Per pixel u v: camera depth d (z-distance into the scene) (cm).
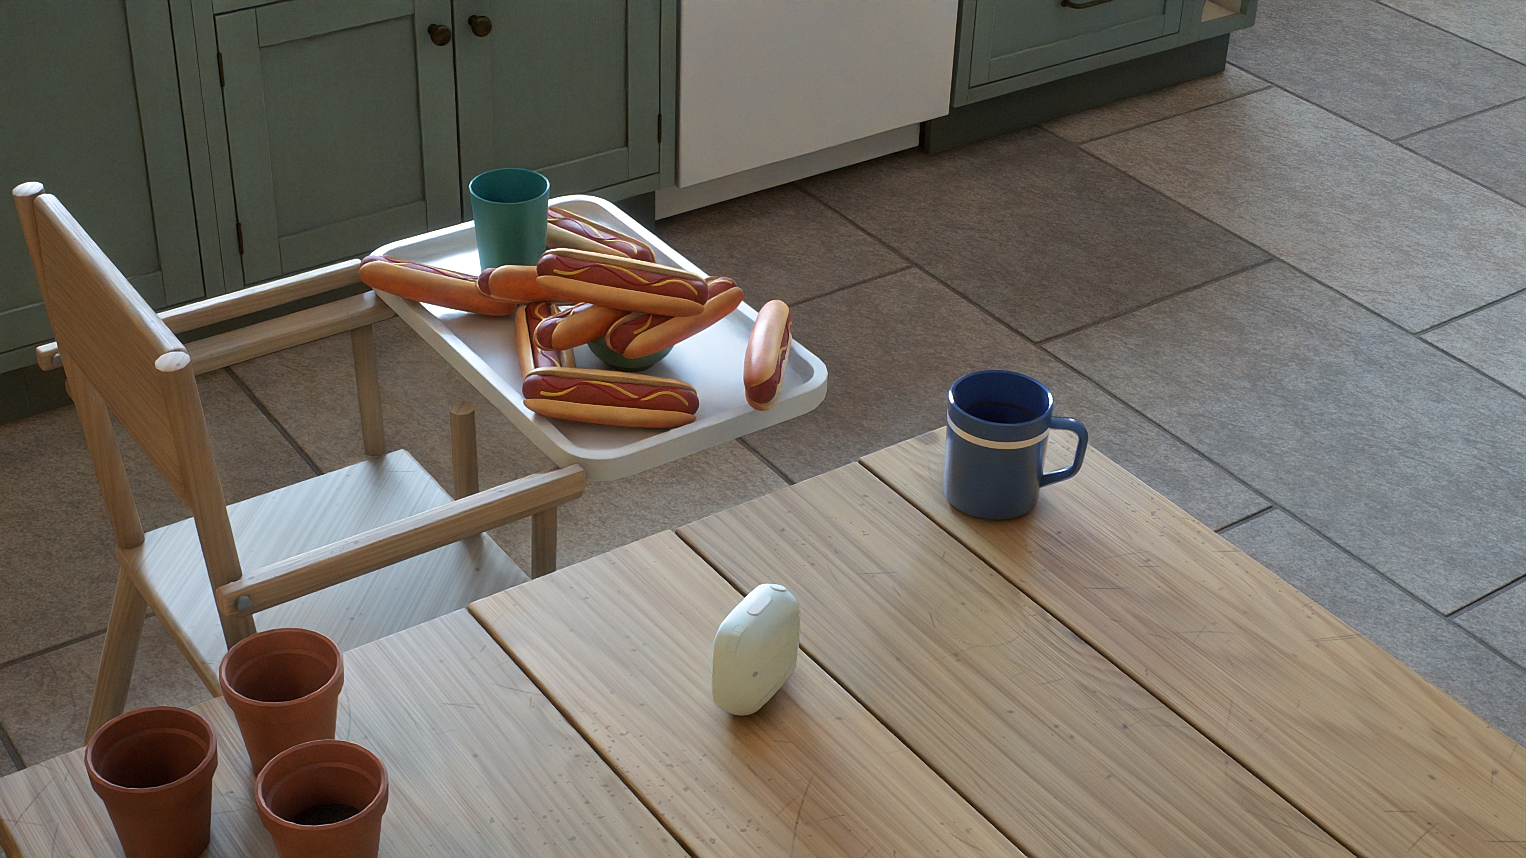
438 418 310.0
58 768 136.2
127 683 199.1
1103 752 141.1
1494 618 277.3
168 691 256.2
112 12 279.3
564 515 290.3
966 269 354.3
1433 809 137.2
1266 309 346.2
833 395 319.0
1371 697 146.7
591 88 332.0
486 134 323.6
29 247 171.2
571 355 180.5
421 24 307.5
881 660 148.6
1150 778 139.0
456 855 131.0
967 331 336.6
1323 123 410.2
